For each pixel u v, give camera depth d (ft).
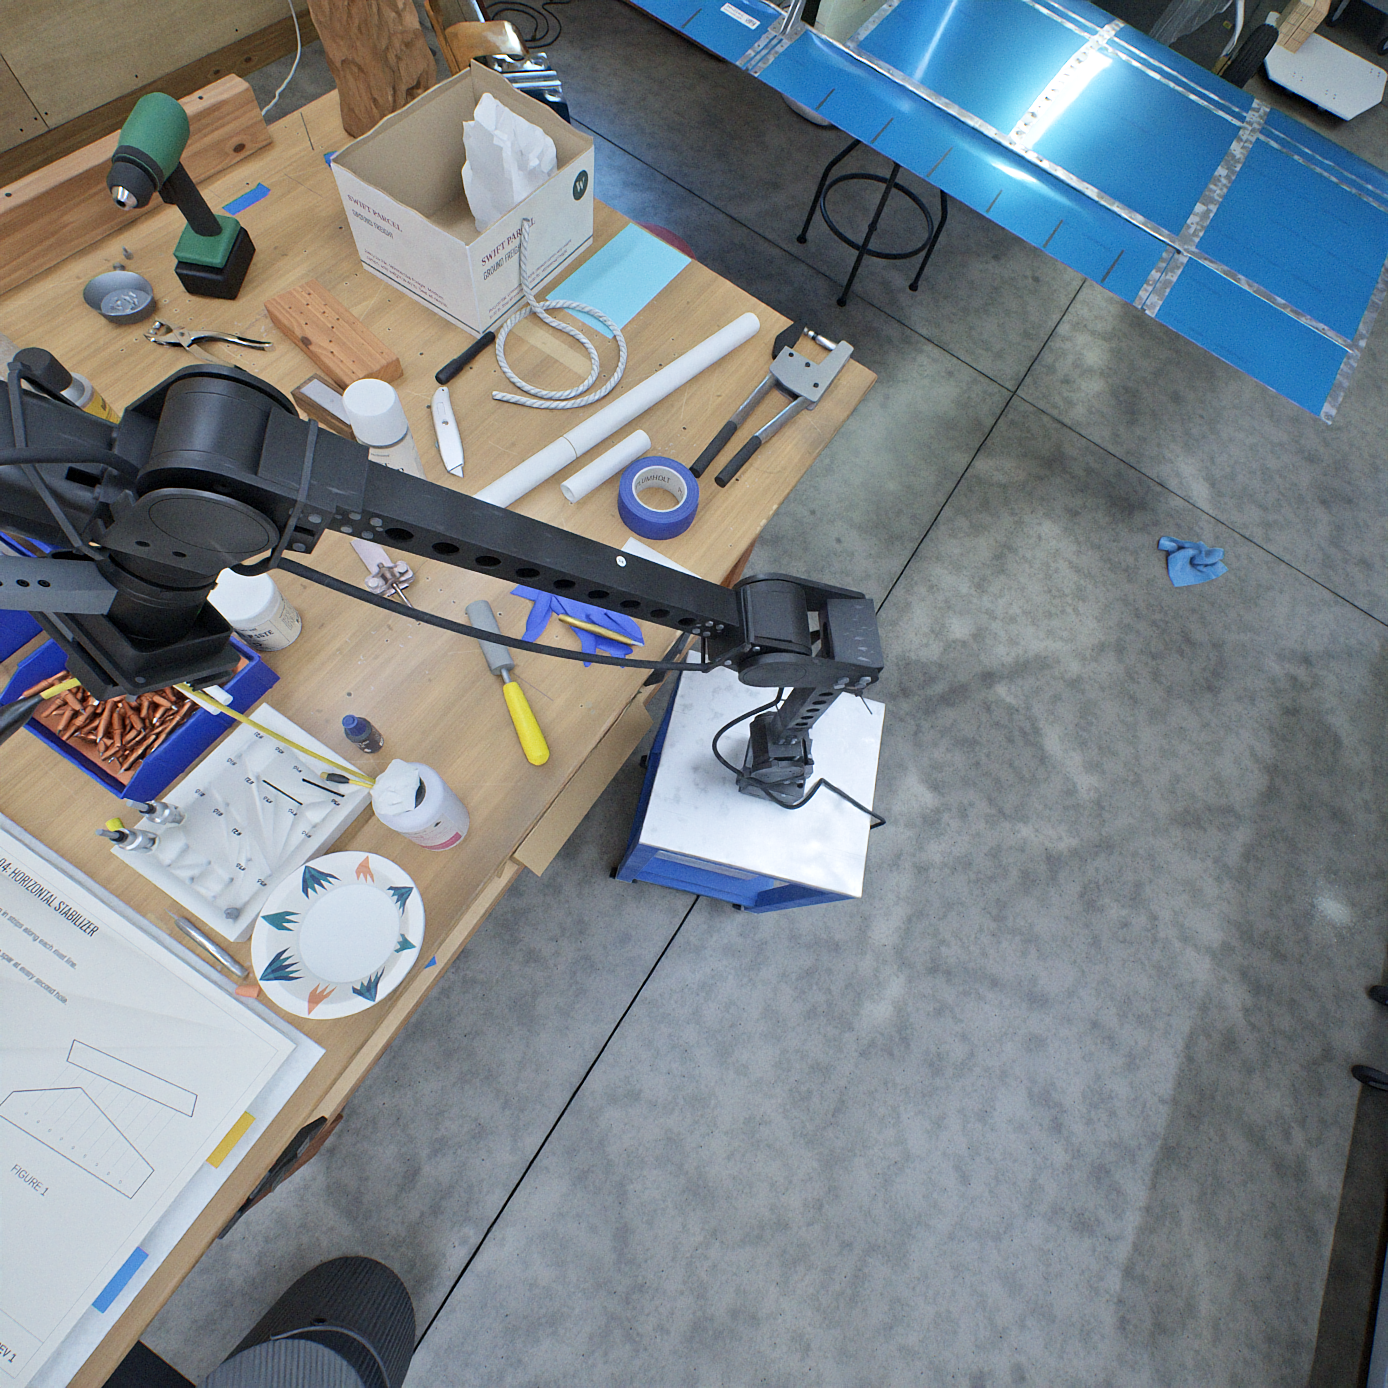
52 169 3.258
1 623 2.628
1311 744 7.385
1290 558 8.331
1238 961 6.353
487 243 3.299
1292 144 4.682
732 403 3.837
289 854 2.560
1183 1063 5.931
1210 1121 5.796
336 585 1.303
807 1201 5.095
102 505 1.099
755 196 9.040
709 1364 4.660
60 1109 2.222
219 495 1.035
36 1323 2.039
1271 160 4.552
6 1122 2.188
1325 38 13.671
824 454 7.675
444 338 3.659
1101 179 4.240
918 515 7.592
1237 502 8.522
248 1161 2.303
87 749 2.600
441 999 5.160
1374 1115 6.053
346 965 2.524
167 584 1.307
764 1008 5.519
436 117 3.595
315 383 3.305
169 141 2.948
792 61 4.215
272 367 3.416
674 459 3.632
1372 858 7.001
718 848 3.440
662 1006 5.398
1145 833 6.663
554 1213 4.812
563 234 3.795
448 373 3.500
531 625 3.120
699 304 4.065
